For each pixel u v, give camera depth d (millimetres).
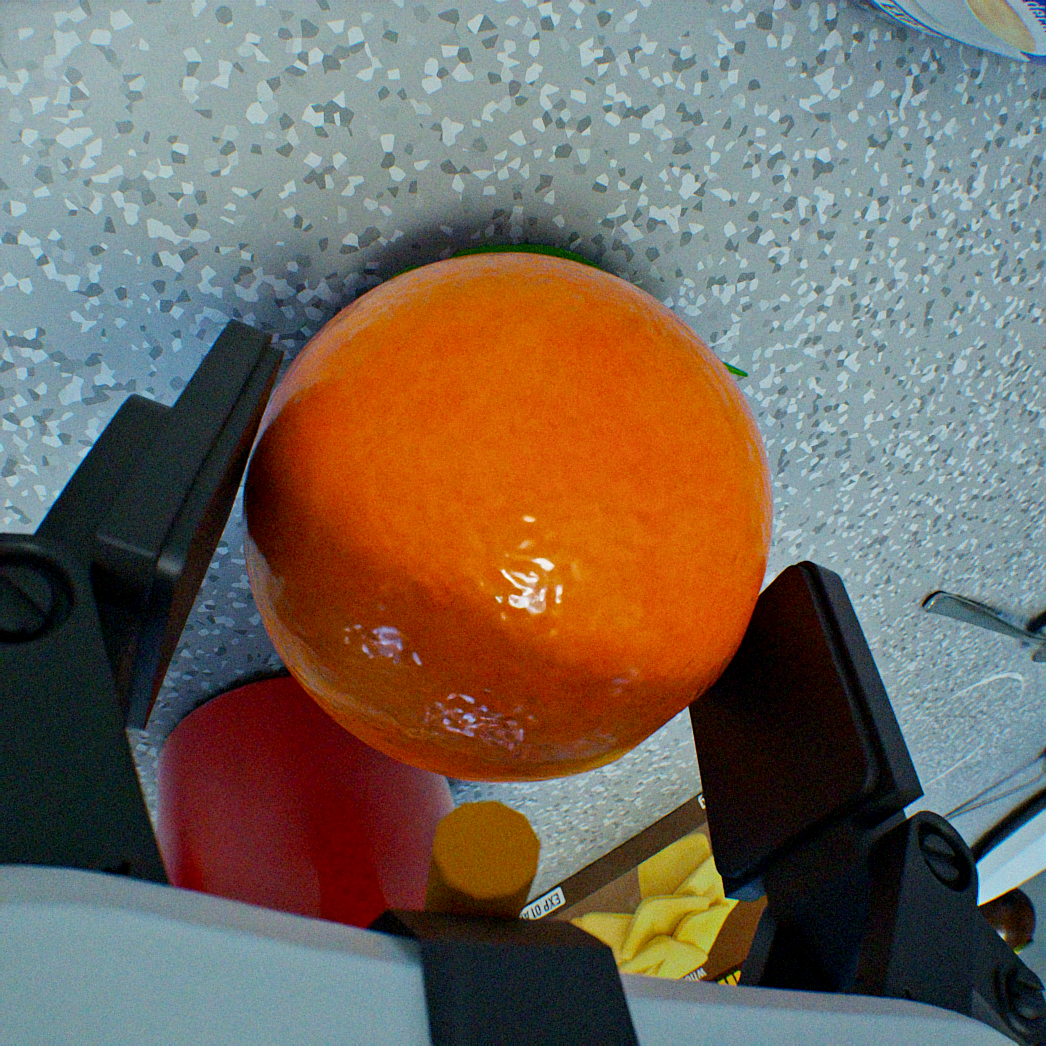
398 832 157
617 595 80
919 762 377
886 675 291
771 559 215
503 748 88
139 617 62
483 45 108
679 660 87
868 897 81
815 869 87
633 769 272
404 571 79
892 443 199
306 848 147
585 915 307
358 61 105
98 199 105
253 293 124
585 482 78
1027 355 193
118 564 58
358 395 83
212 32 96
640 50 115
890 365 179
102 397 126
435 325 84
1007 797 512
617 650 82
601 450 79
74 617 53
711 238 143
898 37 124
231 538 154
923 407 193
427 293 89
